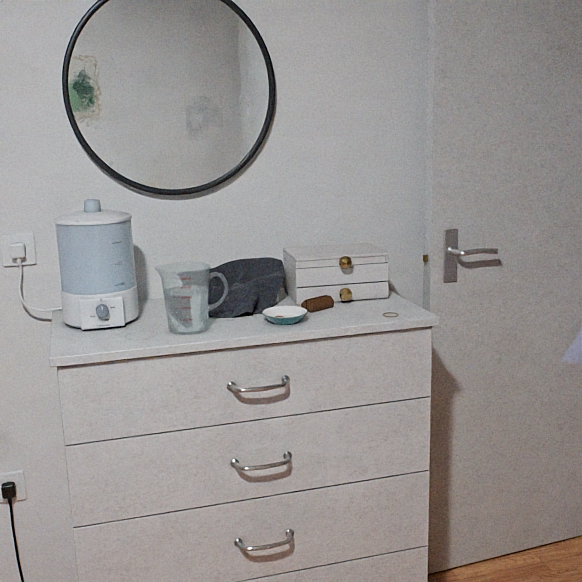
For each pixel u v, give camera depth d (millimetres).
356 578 1949
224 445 1768
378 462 1894
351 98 2144
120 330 1792
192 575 1817
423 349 1860
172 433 1726
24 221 1972
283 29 2050
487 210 2156
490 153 2121
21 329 2028
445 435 2269
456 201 2115
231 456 1779
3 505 2117
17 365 2046
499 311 2243
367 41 2121
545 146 2178
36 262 1995
